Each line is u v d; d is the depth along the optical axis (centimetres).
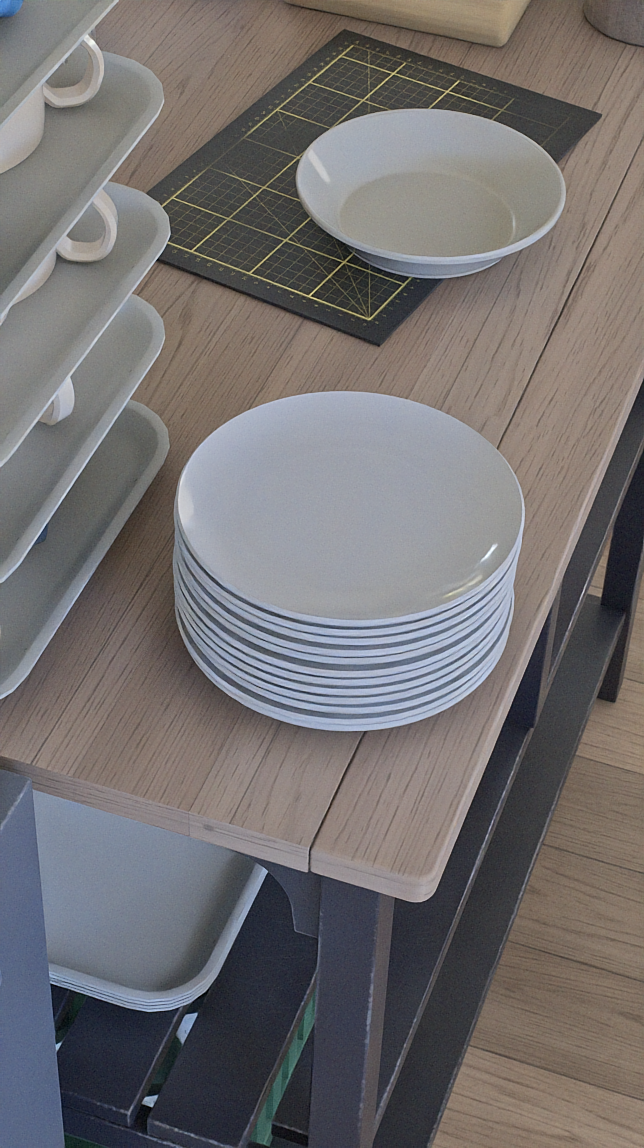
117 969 157.5
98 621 130.8
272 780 122.1
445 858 119.7
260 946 161.4
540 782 216.5
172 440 143.3
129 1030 155.6
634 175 168.3
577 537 139.8
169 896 162.5
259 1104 151.7
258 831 119.4
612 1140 204.4
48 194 117.3
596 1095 207.9
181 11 184.2
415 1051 193.0
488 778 174.2
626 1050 211.7
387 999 158.3
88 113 123.3
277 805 120.8
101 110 123.6
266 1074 153.3
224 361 149.6
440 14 181.0
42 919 129.3
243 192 164.1
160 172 166.3
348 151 163.9
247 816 120.2
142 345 134.6
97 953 158.4
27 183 117.9
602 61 180.6
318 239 159.9
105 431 127.1
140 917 160.9
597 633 232.1
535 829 212.1
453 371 149.7
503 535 122.9
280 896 164.8
